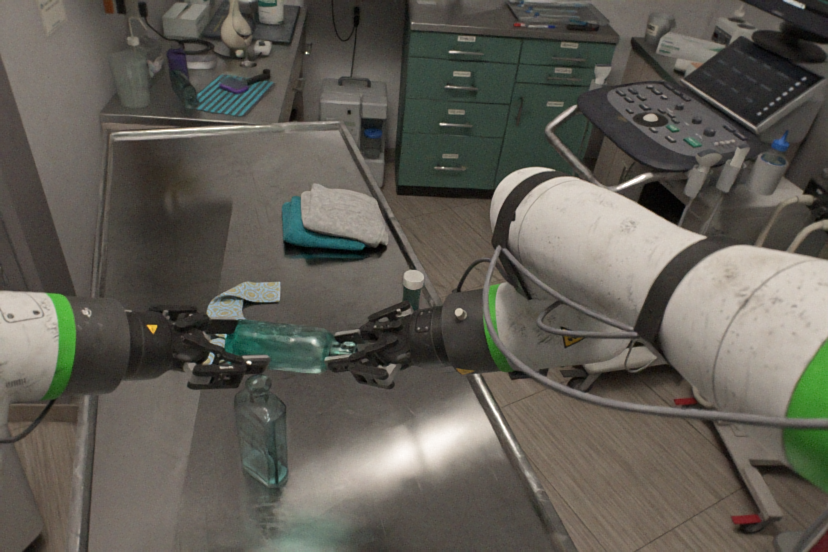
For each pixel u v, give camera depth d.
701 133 1.831
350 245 1.397
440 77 2.881
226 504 0.907
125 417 1.011
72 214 1.881
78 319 0.611
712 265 0.419
